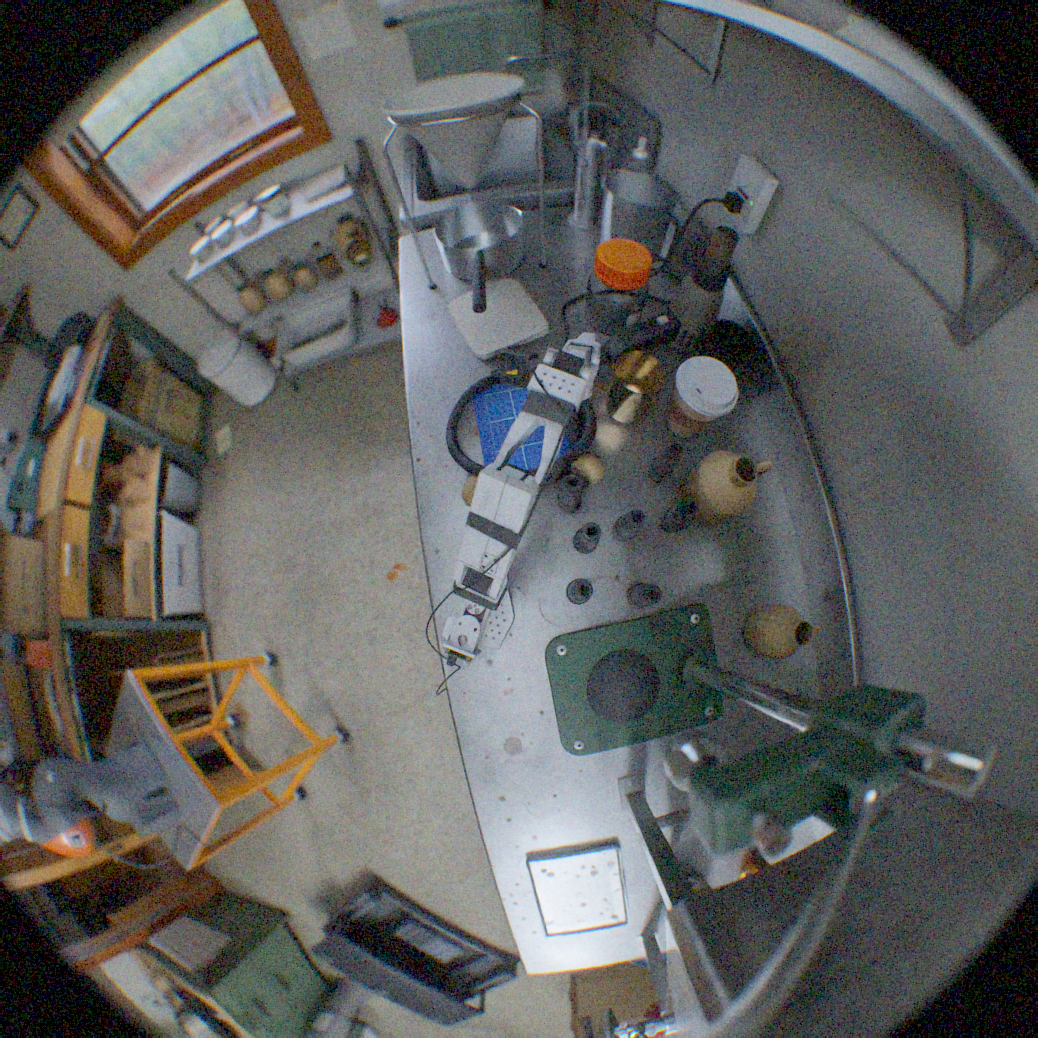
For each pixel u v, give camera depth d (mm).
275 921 1049
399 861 1231
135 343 1140
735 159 358
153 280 895
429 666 1377
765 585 529
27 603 489
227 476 1578
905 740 118
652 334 545
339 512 1500
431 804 1279
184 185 643
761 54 139
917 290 193
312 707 1370
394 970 831
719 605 530
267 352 1669
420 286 662
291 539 1496
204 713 1322
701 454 570
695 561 543
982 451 175
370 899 1065
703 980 124
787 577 528
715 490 464
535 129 819
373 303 1521
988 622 178
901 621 325
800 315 408
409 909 1115
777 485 554
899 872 115
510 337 610
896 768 99
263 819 977
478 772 509
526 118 770
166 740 613
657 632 515
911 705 131
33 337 553
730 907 195
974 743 70
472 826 1255
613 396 530
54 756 487
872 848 167
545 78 639
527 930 445
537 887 457
